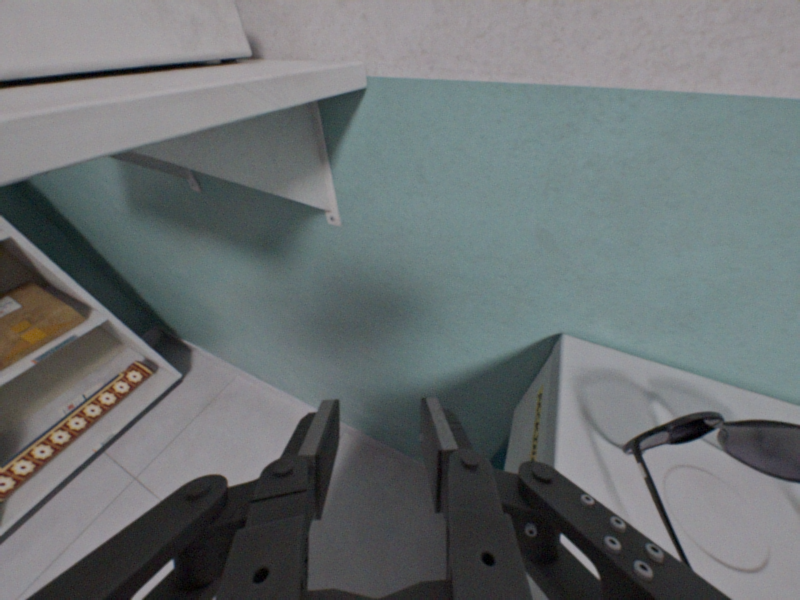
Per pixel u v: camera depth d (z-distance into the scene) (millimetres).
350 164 298
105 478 989
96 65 150
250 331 814
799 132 156
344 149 289
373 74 232
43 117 89
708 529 190
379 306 448
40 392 1076
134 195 566
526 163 226
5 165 85
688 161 184
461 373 473
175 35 176
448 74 210
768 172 171
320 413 103
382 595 778
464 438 96
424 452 109
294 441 92
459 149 241
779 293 209
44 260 751
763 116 158
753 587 169
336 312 521
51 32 133
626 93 176
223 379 1276
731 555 180
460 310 373
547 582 65
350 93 250
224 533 63
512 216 259
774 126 158
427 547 852
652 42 158
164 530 55
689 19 148
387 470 1005
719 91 159
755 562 178
